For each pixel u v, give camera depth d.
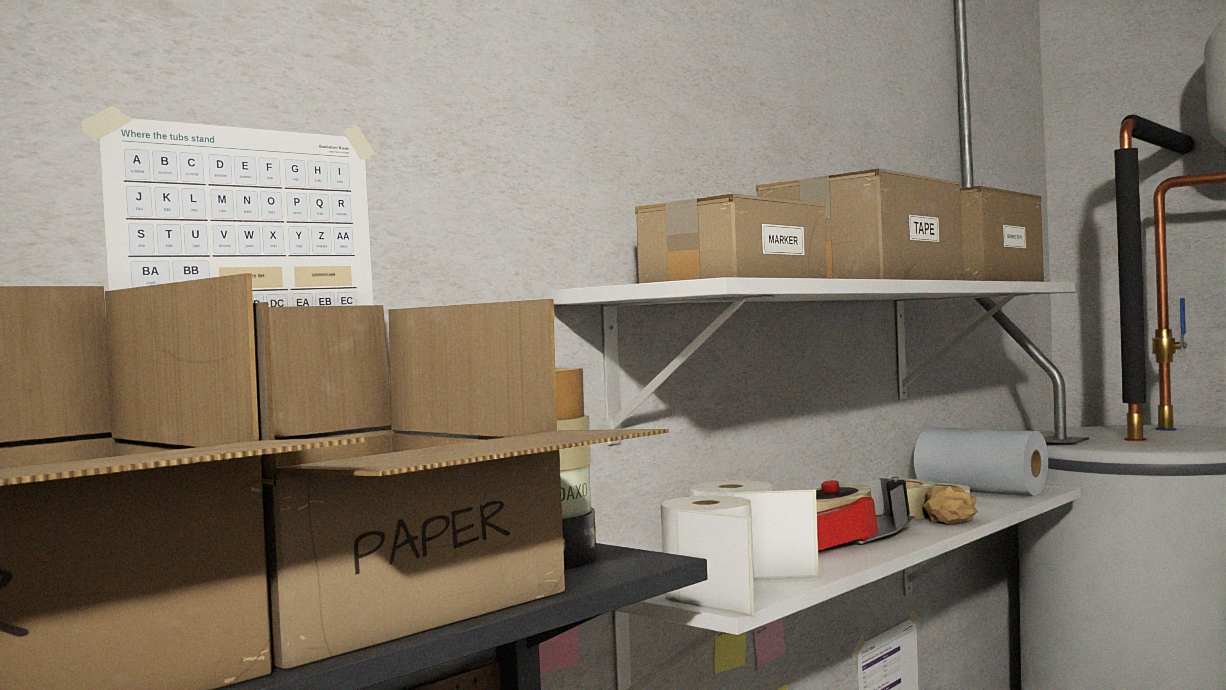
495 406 1.016
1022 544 2.145
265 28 1.068
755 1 1.684
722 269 1.267
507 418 1.005
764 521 1.329
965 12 2.172
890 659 1.958
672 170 1.528
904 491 1.579
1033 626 2.097
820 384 1.801
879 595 1.935
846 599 1.852
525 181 1.322
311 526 0.778
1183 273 2.346
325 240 1.115
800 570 1.329
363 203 1.150
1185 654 1.875
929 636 2.074
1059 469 2.005
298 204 1.092
